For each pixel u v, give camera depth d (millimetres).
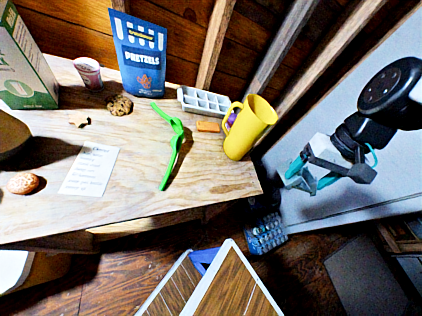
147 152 445
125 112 473
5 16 264
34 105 366
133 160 415
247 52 795
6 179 290
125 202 356
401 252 1913
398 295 1726
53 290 724
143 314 707
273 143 1671
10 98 334
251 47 777
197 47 708
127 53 432
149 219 913
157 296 758
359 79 826
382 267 1857
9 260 486
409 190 670
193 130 571
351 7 714
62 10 501
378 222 2106
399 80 189
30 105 362
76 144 374
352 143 250
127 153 417
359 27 693
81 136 388
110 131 429
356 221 855
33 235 269
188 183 450
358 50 962
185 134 544
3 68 293
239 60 820
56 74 446
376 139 231
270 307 344
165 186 416
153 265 931
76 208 312
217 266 342
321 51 845
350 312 1348
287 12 657
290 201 1266
